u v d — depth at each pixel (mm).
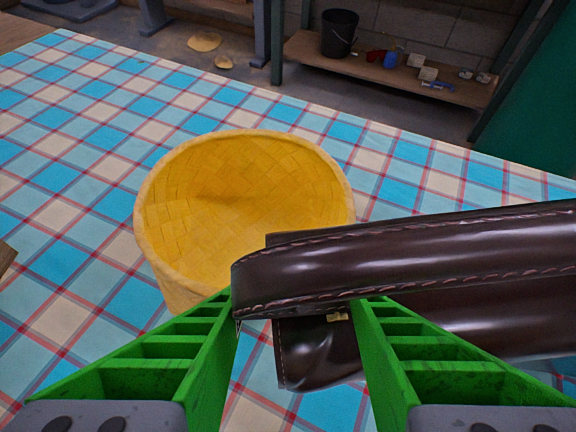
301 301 75
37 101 614
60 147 539
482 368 68
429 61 2102
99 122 583
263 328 367
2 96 620
